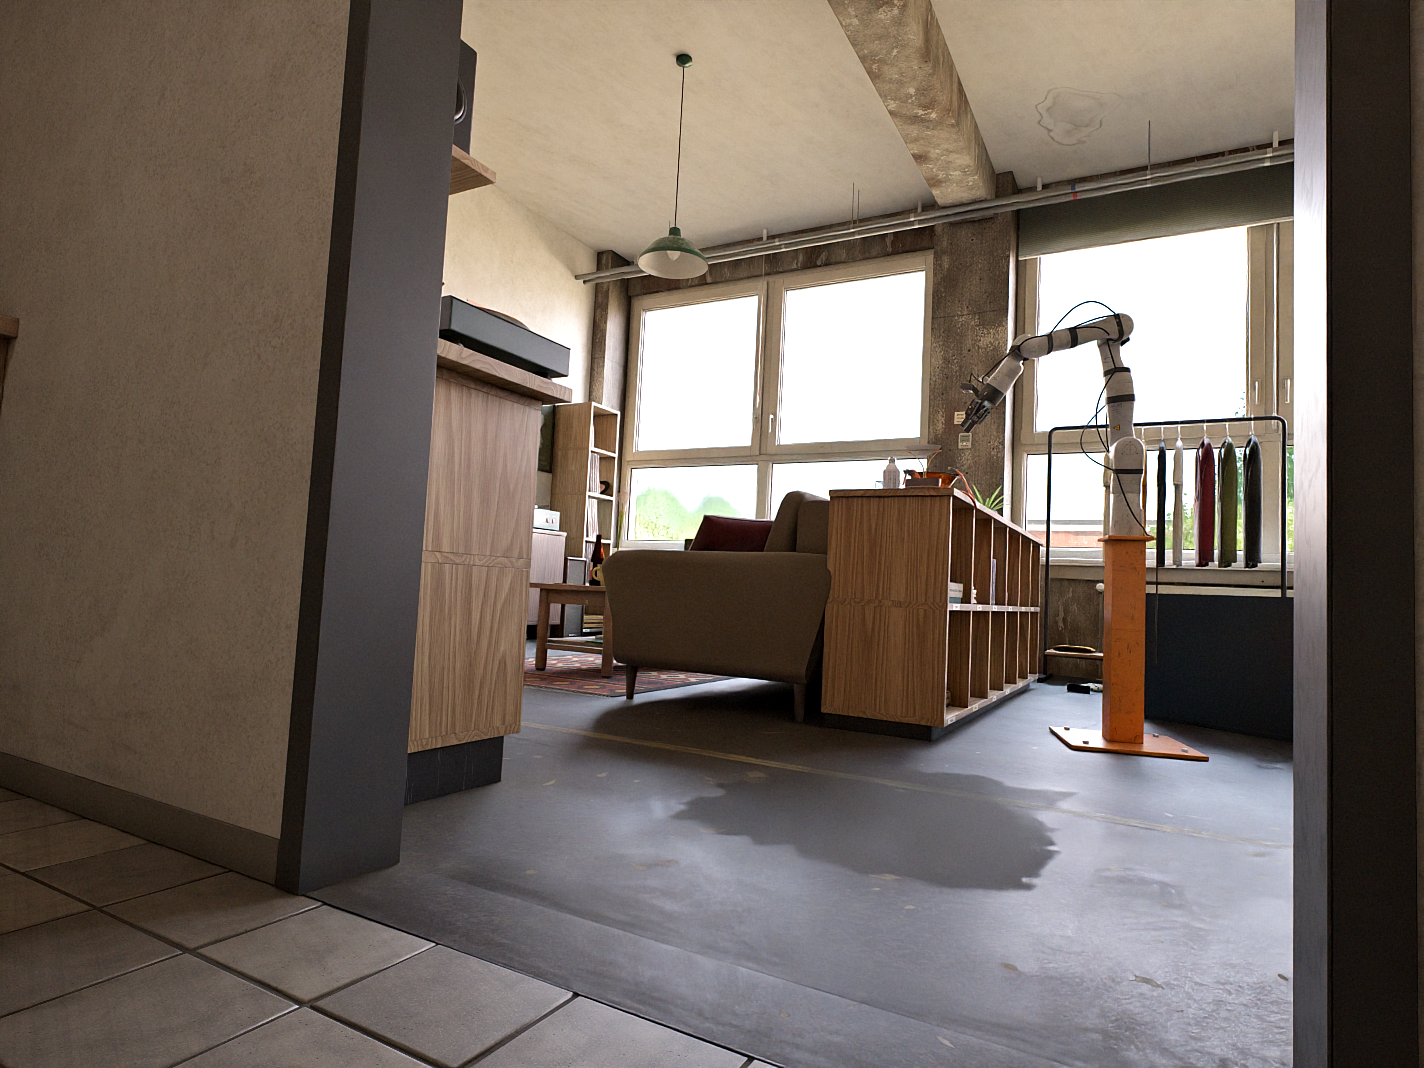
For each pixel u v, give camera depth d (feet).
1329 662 1.864
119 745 4.383
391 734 3.956
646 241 22.233
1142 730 8.477
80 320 5.003
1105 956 3.336
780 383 21.157
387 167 3.900
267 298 4.062
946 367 18.001
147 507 4.446
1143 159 16.974
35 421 5.184
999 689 11.243
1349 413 1.885
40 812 4.520
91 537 4.715
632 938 3.279
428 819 4.745
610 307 22.865
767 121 16.292
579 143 17.458
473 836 4.474
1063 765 7.350
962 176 16.131
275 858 3.634
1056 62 14.094
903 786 6.165
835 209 19.847
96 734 4.507
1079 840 4.991
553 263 21.469
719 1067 2.427
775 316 21.311
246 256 4.183
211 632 4.056
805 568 8.972
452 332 5.091
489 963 3.006
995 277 17.645
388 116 3.901
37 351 5.253
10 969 2.790
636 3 13.182
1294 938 2.259
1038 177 17.856
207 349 4.287
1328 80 1.958
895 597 8.506
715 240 21.948
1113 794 6.289
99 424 4.780
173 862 3.861
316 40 4.042
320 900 3.500
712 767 6.527
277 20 4.225
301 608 3.687
